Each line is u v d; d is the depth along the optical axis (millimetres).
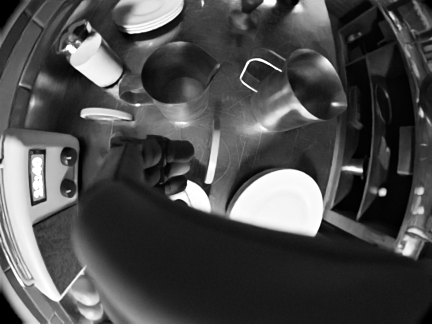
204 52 143
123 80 137
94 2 128
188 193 231
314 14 265
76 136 202
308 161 273
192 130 237
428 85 63
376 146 899
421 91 85
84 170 209
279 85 157
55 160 132
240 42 240
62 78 165
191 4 218
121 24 169
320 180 281
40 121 141
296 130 265
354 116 1134
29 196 81
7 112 60
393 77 849
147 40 213
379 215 973
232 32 236
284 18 251
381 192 892
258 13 241
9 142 53
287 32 254
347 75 1196
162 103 140
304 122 175
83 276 190
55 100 167
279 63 145
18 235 55
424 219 446
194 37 226
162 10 184
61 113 191
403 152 606
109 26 193
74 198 178
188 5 217
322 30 270
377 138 899
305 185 236
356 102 1106
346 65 1163
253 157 255
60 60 139
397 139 889
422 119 469
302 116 159
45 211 107
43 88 125
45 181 112
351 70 1188
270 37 248
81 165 207
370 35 914
